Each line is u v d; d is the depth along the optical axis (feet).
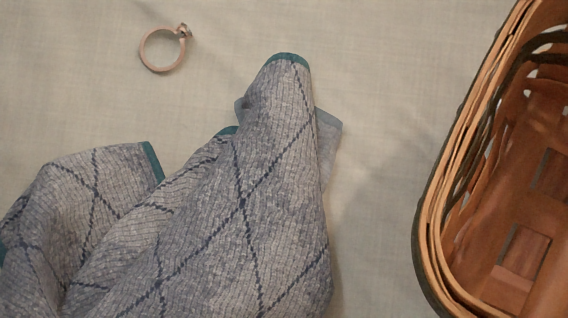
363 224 1.517
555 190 1.519
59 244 1.472
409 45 1.575
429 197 1.203
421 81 1.563
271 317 1.428
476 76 1.246
